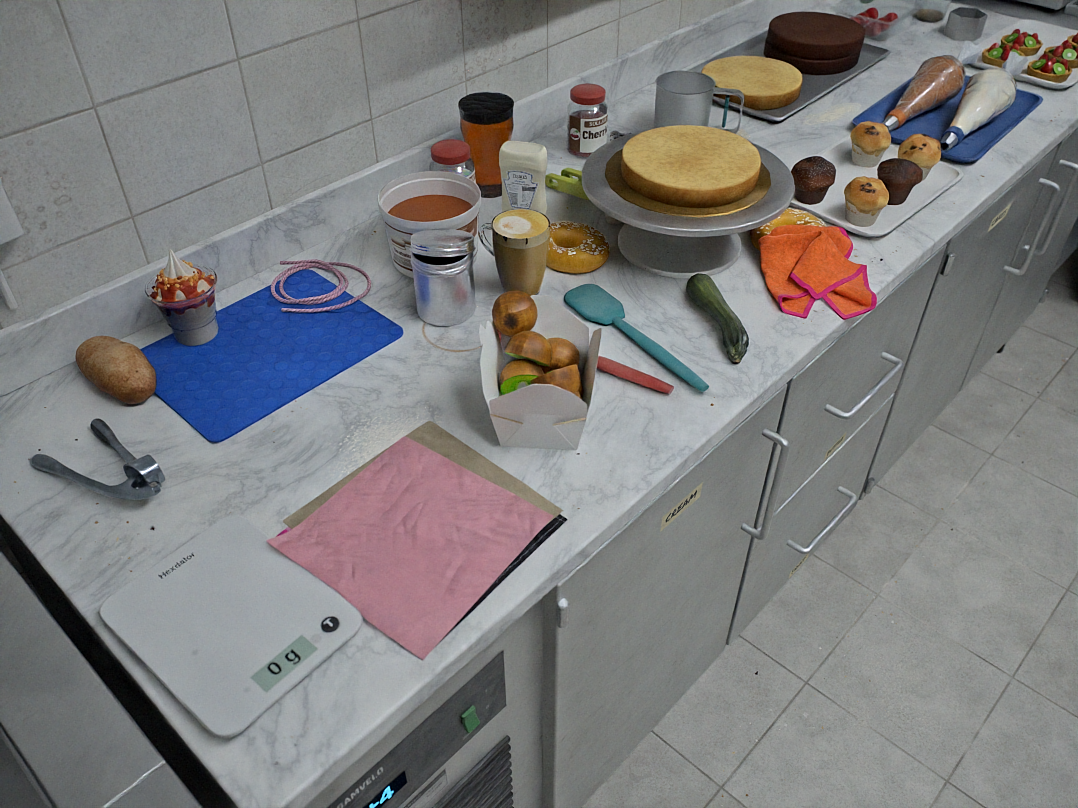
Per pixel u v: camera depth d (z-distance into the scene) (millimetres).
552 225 1384
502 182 1374
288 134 1307
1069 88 1837
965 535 2134
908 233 1432
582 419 1029
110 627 878
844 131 1699
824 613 1975
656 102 1647
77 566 954
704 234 1224
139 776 785
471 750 1082
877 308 1374
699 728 1778
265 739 810
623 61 1763
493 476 1042
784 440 1232
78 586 935
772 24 1935
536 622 1047
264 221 1323
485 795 1174
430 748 995
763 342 1229
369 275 1354
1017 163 1602
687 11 1873
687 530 1210
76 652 877
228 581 916
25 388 1167
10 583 938
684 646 1461
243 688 827
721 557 1382
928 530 2146
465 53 1483
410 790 1007
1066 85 1806
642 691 1405
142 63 1108
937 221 1458
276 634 870
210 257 1284
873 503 2210
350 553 959
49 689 848
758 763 1725
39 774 787
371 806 954
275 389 1156
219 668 843
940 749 1743
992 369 2582
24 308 1142
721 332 1246
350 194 1417
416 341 1235
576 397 995
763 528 1346
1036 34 1950
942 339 1792
